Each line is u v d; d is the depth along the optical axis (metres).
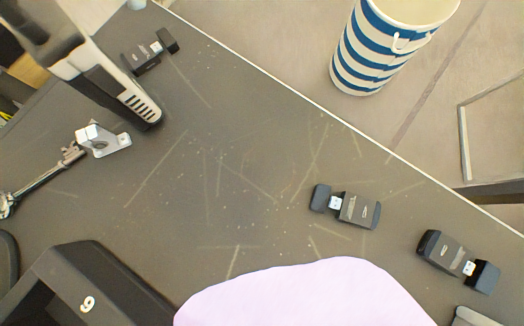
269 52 1.337
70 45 0.129
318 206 0.207
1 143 0.242
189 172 0.229
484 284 0.190
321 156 0.228
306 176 0.225
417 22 1.022
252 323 0.196
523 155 1.172
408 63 1.296
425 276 0.204
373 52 0.942
